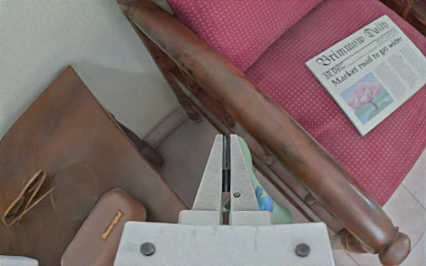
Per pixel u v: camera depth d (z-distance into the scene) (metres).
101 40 0.629
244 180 0.167
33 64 0.534
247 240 0.118
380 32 0.622
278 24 0.605
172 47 0.488
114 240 0.385
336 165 0.395
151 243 0.115
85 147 0.497
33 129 0.531
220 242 0.118
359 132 0.562
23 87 0.550
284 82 0.626
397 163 0.532
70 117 0.523
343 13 0.661
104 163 0.481
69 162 0.493
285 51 0.651
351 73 0.599
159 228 0.124
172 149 1.116
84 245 0.386
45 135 0.521
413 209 0.886
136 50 0.732
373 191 0.524
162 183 0.454
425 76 0.569
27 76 0.541
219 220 0.140
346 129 0.573
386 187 0.522
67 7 0.507
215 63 0.461
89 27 0.580
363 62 0.604
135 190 0.457
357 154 0.552
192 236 0.120
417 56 0.588
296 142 0.406
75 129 0.512
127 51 0.712
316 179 0.392
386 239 0.351
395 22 0.636
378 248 0.355
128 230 0.123
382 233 0.352
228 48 0.573
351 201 0.372
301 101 0.607
